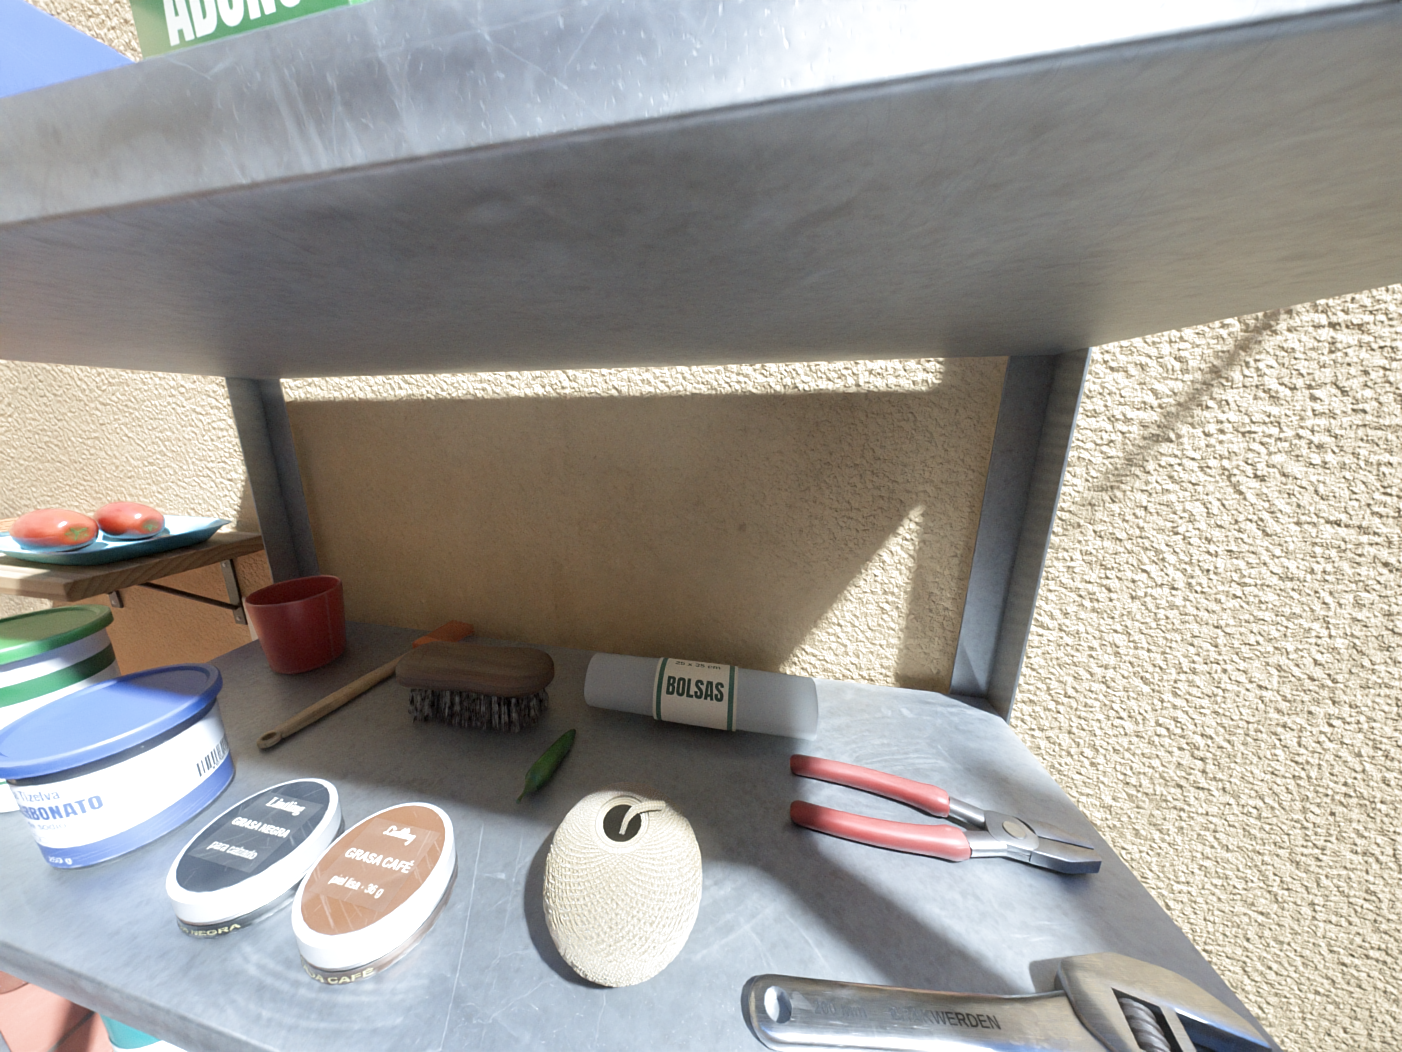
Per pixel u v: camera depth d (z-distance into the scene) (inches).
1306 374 12.03
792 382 15.05
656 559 17.77
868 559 15.86
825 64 2.41
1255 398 12.39
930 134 2.75
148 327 8.36
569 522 18.27
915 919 8.61
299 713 14.28
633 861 7.41
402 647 18.96
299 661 16.83
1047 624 15.01
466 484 18.98
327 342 10.08
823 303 6.83
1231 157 3.01
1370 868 14.52
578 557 18.57
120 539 20.41
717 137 2.77
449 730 13.90
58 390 23.38
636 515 17.52
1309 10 1.99
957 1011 7.00
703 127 2.68
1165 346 12.57
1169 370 12.68
